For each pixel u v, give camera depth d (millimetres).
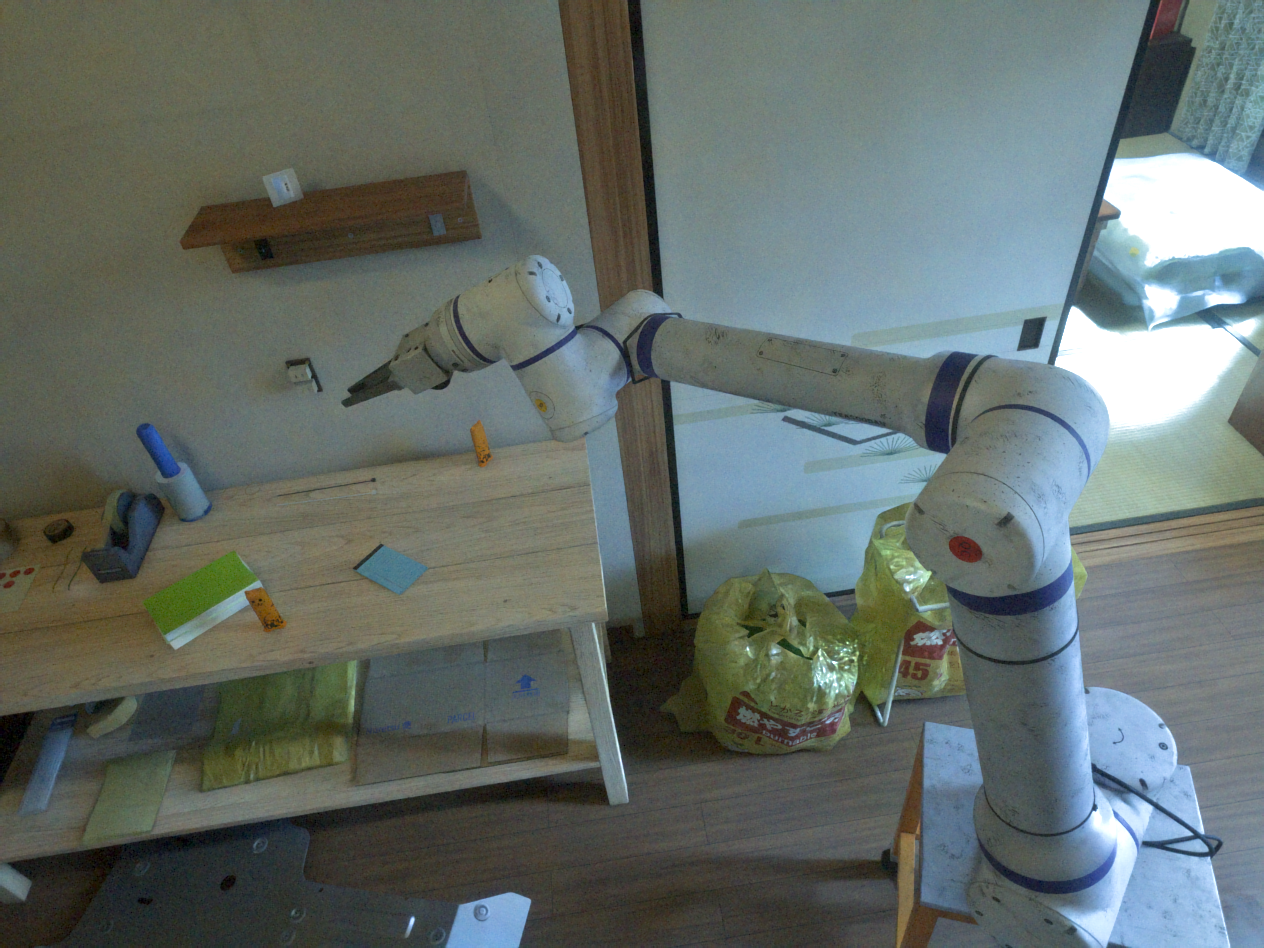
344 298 1588
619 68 1380
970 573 761
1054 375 828
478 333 1069
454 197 1355
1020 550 711
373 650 1483
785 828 1938
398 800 2076
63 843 1849
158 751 2002
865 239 1682
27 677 1492
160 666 1483
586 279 1624
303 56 1312
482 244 1551
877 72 1471
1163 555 2426
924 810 1370
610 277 1628
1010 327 1870
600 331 1134
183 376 1654
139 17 1251
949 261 1739
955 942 1731
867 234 1675
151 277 1515
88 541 1746
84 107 1321
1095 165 1638
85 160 1372
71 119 1330
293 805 1867
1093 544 2484
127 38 1266
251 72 1317
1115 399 2959
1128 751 1117
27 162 1363
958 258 1737
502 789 2072
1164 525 2509
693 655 2316
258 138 1382
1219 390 2944
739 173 1560
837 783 2006
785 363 1000
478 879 1914
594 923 1822
